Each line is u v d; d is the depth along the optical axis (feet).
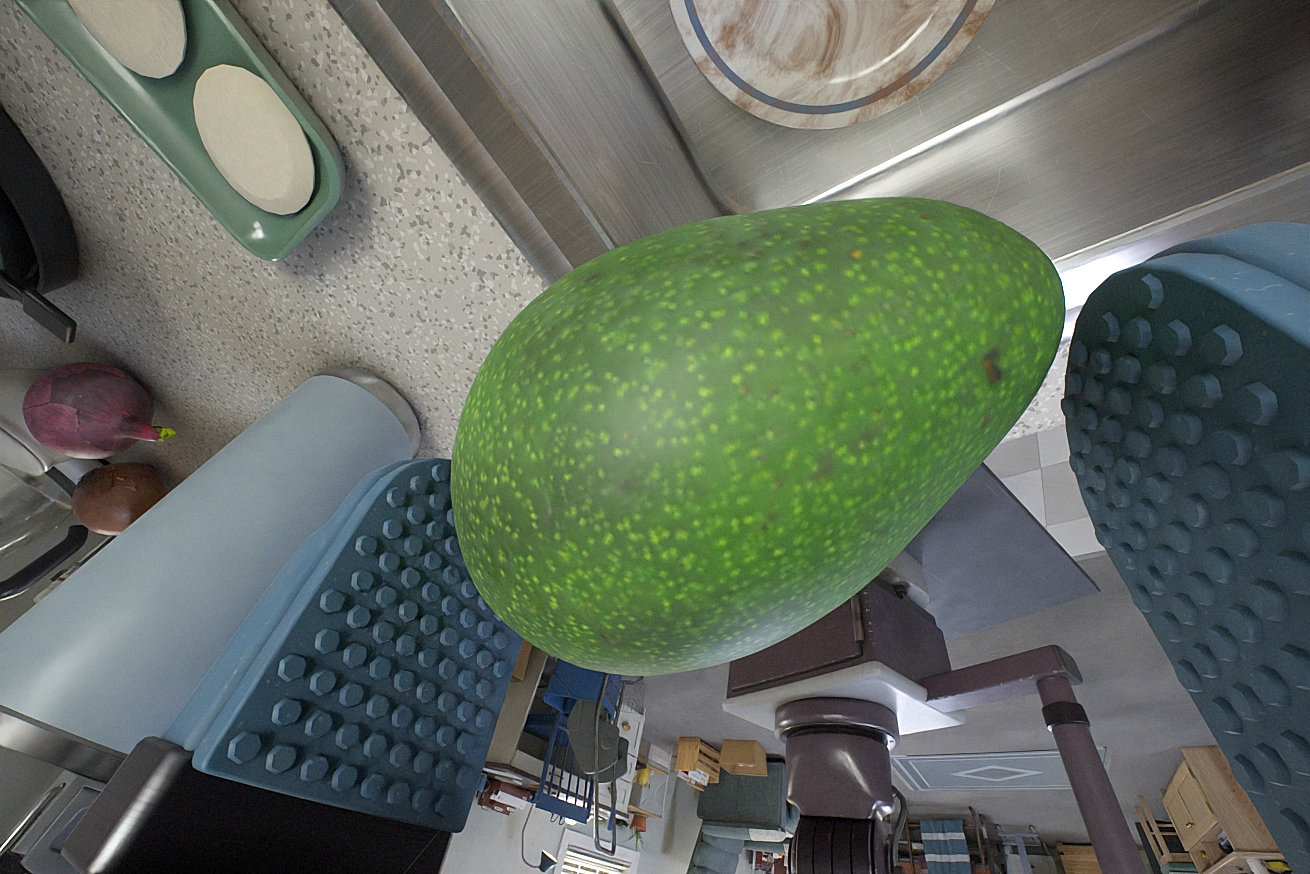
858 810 1.251
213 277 0.781
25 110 0.613
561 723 8.386
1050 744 8.864
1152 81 0.647
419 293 0.730
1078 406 0.166
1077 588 1.723
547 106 0.572
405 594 0.204
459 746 0.206
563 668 7.690
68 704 0.399
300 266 0.732
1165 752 8.345
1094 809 0.917
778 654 1.625
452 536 0.236
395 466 0.227
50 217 0.709
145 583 0.488
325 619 0.168
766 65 0.852
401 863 0.175
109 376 0.960
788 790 1.375
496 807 8.467
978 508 1.534
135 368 1.019
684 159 0.988
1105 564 4.949
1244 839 6.803
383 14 0.468
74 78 0.569
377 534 0.198
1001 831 14.338
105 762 0.408
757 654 1.710
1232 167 0.455
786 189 1.046
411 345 0.807
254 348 0.888
